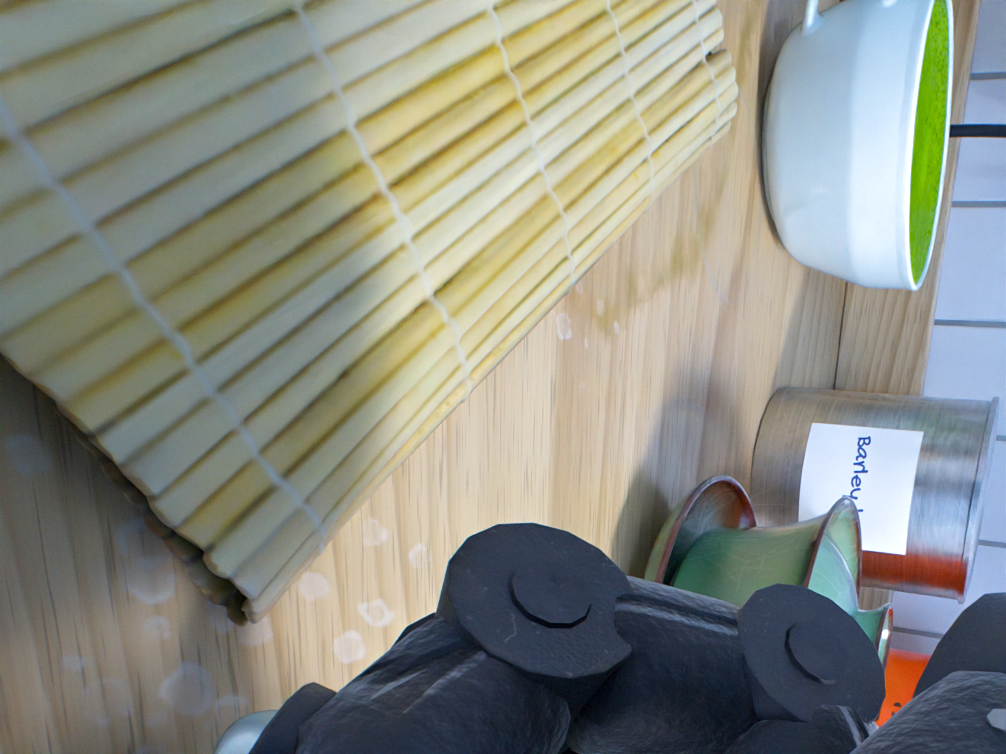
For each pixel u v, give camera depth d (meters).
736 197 0.285
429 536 0.162
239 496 0.108
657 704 0.061
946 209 0.439
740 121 0.277
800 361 0.402
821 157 0.278
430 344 0.138
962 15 0.415
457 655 0.052
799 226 0.303
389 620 0.155
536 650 0.054
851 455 0.339
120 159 0.090
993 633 0.055
